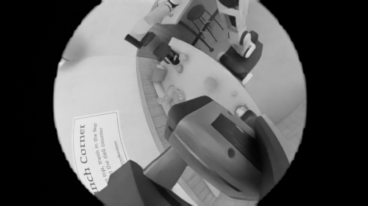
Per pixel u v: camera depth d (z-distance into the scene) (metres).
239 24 0.147
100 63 0.435
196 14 0.431
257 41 0.300
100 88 0.340
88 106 0.220
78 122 0.124
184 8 0.285
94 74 0.339
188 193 0.202
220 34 0.771
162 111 0.558
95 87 0.310
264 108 0.519
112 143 0.231
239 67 0.621
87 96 0.235
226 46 0.783
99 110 0.272
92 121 0.205
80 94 0.188
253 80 0.611
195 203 0.151
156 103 0.576
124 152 0.245
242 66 0.591
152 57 1.100
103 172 0.099
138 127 0.387
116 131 0.285
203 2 0.376
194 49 0.358
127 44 0.654
